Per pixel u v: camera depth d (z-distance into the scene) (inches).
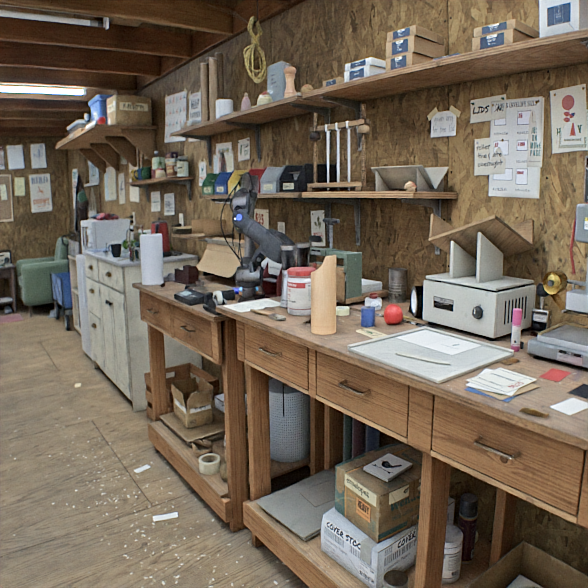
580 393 41.47
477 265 59.74
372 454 71.54
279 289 88.20
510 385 43.50
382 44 81.26
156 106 163.31
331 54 91.70
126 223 177.93
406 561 64.98
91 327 169.41
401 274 78.72
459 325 61.20
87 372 170.82
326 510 77.95
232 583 75.68
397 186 74.84
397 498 63.05
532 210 63.21
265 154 112.80
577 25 47.74
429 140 75.79
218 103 112.52
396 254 83.87
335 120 92.76
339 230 94.98
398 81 70.39
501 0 62.92
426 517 51.80
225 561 80.66
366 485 63.76
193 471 96.14
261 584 75.54
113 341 146.61
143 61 150.49
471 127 69.42
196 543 85.02
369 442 85.25
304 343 60.18
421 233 79.06
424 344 55.76
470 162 70.25
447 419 46.67
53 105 198.47
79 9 94.95
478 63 58.72
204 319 84.89
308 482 86.03
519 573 59.77
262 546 84.51
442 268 76.37
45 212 280.08
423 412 49.07
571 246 50.99
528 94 61.69
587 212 47.72
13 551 80.14
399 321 65.51
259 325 68.19
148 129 164.04
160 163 153.09
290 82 89.53
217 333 81.50
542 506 39.05
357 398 56.93
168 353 143.53
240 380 85.17
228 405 84.32
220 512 87.84
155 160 156.23
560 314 61.39
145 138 163.82
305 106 90.46
